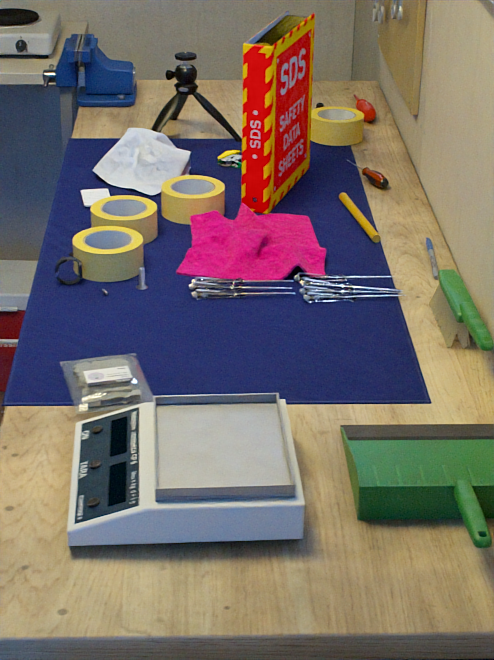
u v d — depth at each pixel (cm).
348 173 261.5
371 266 222.4
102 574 148.2
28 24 332.9
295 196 250.2
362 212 243.6
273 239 230.6
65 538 154.0
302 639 139.8
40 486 163.4
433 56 246.7
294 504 150.8
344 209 244.7
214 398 169.2
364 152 272.9
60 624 140.5
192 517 150.4
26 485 163.5
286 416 167.8
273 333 200.3
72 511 153.4
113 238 222.3
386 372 190.0
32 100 374.2
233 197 249.3
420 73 259.3
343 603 144.3
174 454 158.7
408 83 265.6
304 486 164.2
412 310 208.2
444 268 222.5
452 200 229.0
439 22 240.5
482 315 205.4
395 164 266.8
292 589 146.3
